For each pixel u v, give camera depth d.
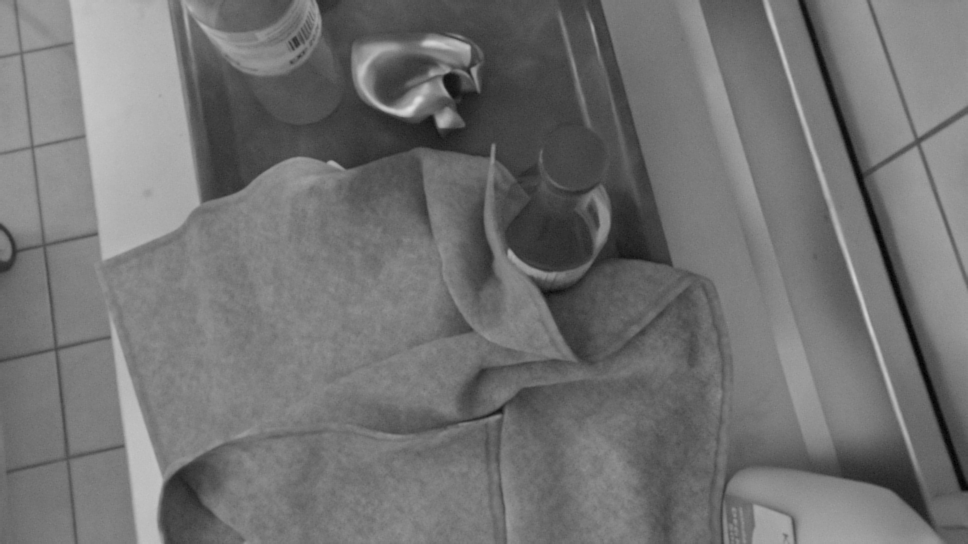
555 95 0.531
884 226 0.422
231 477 0.470
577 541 0.461
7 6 1.503
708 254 0.511
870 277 0.405
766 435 0.487
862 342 0.410
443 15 0.544
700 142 0.526
